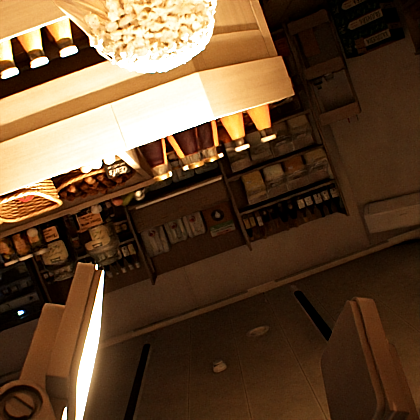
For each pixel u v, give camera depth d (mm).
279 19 5153
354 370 147
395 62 5323
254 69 1849
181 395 3970
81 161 1669
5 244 2443
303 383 3500
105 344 5440
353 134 5742
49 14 1543
